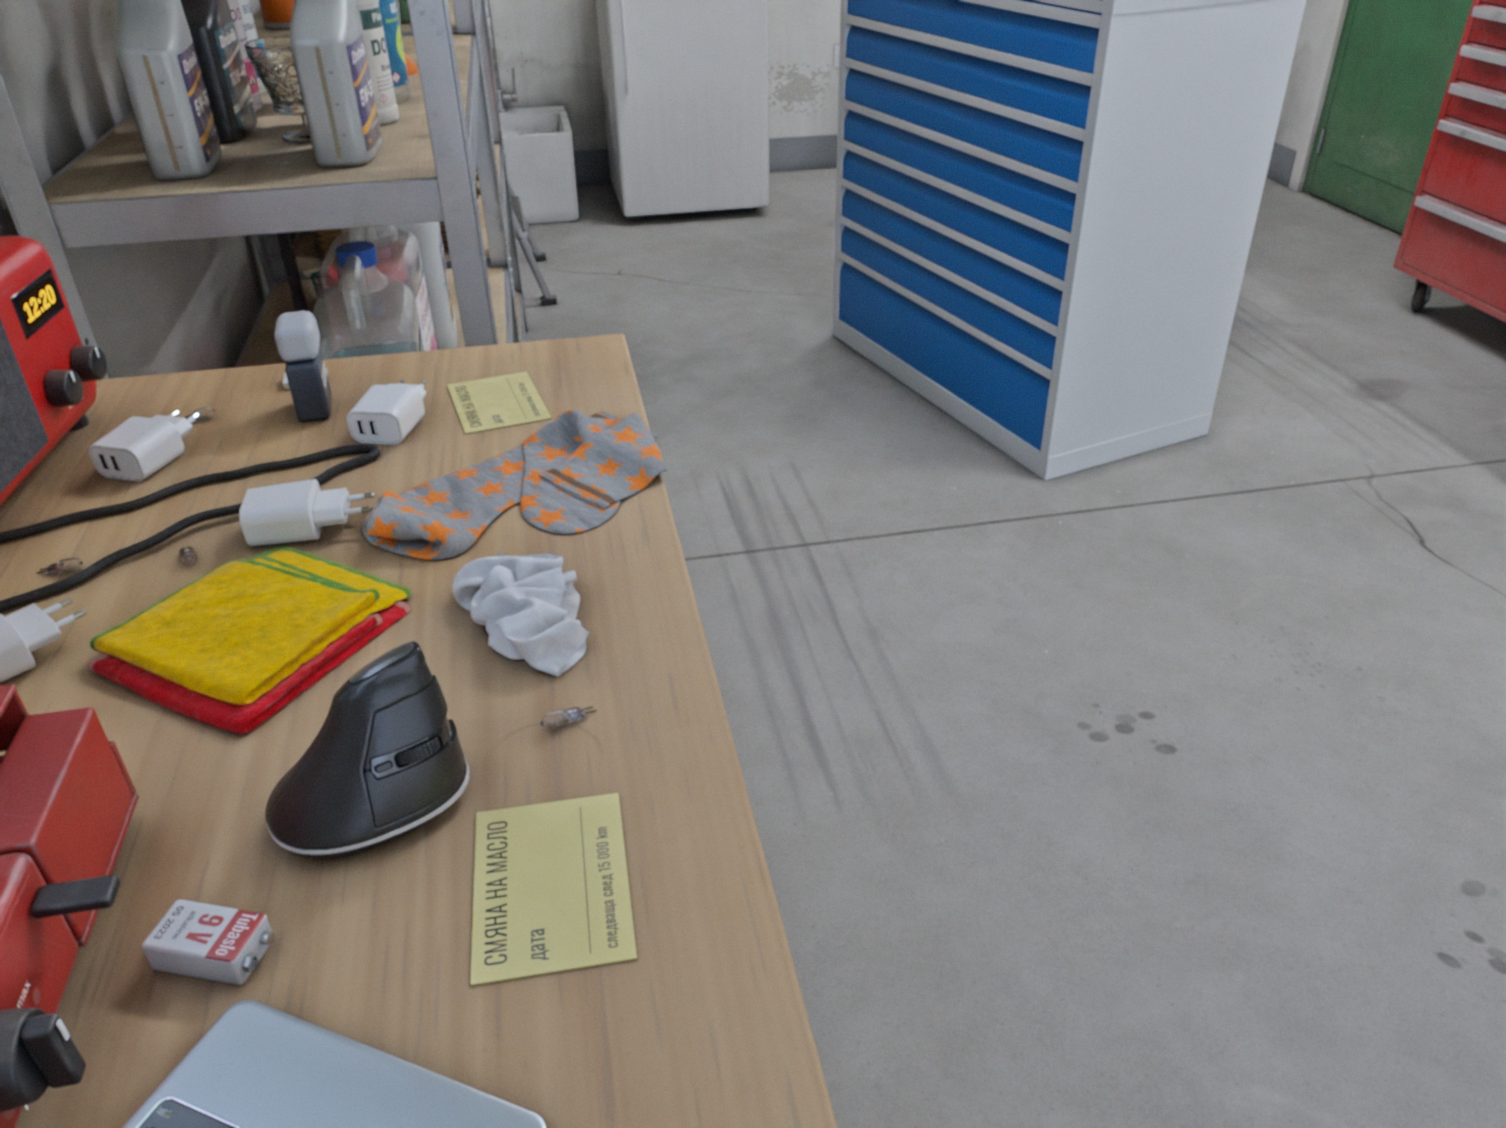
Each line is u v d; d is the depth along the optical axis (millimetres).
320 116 1194
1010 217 2436
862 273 3082
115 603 714
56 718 509
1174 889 1588
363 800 525
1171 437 2686
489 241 2205
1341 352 3142
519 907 508
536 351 1044
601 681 643
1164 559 2288
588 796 567
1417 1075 1350
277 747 601
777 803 1738
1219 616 2123
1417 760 1795
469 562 709
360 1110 421
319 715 622
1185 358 2573
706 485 2569
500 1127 415
